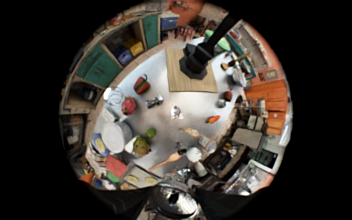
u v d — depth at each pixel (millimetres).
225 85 415
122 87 279
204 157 1500
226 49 242
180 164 378
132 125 307
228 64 425
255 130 842
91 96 656
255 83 1267
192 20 767
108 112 245
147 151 259
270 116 915
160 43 1063
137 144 243
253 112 1110
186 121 364
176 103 346
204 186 665
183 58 313
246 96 1793
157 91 323
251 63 746
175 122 352
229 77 426
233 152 1855
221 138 1575
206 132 397
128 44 717
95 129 243
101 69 495
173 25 638
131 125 306
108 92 170
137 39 691
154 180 336
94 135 228
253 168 898
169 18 404
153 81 314
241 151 852
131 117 304
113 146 192
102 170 194
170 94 337
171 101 340
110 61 547
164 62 316
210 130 403
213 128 407
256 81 1173
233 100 444
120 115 289
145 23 329
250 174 834
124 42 640
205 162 1531
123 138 202
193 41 338
